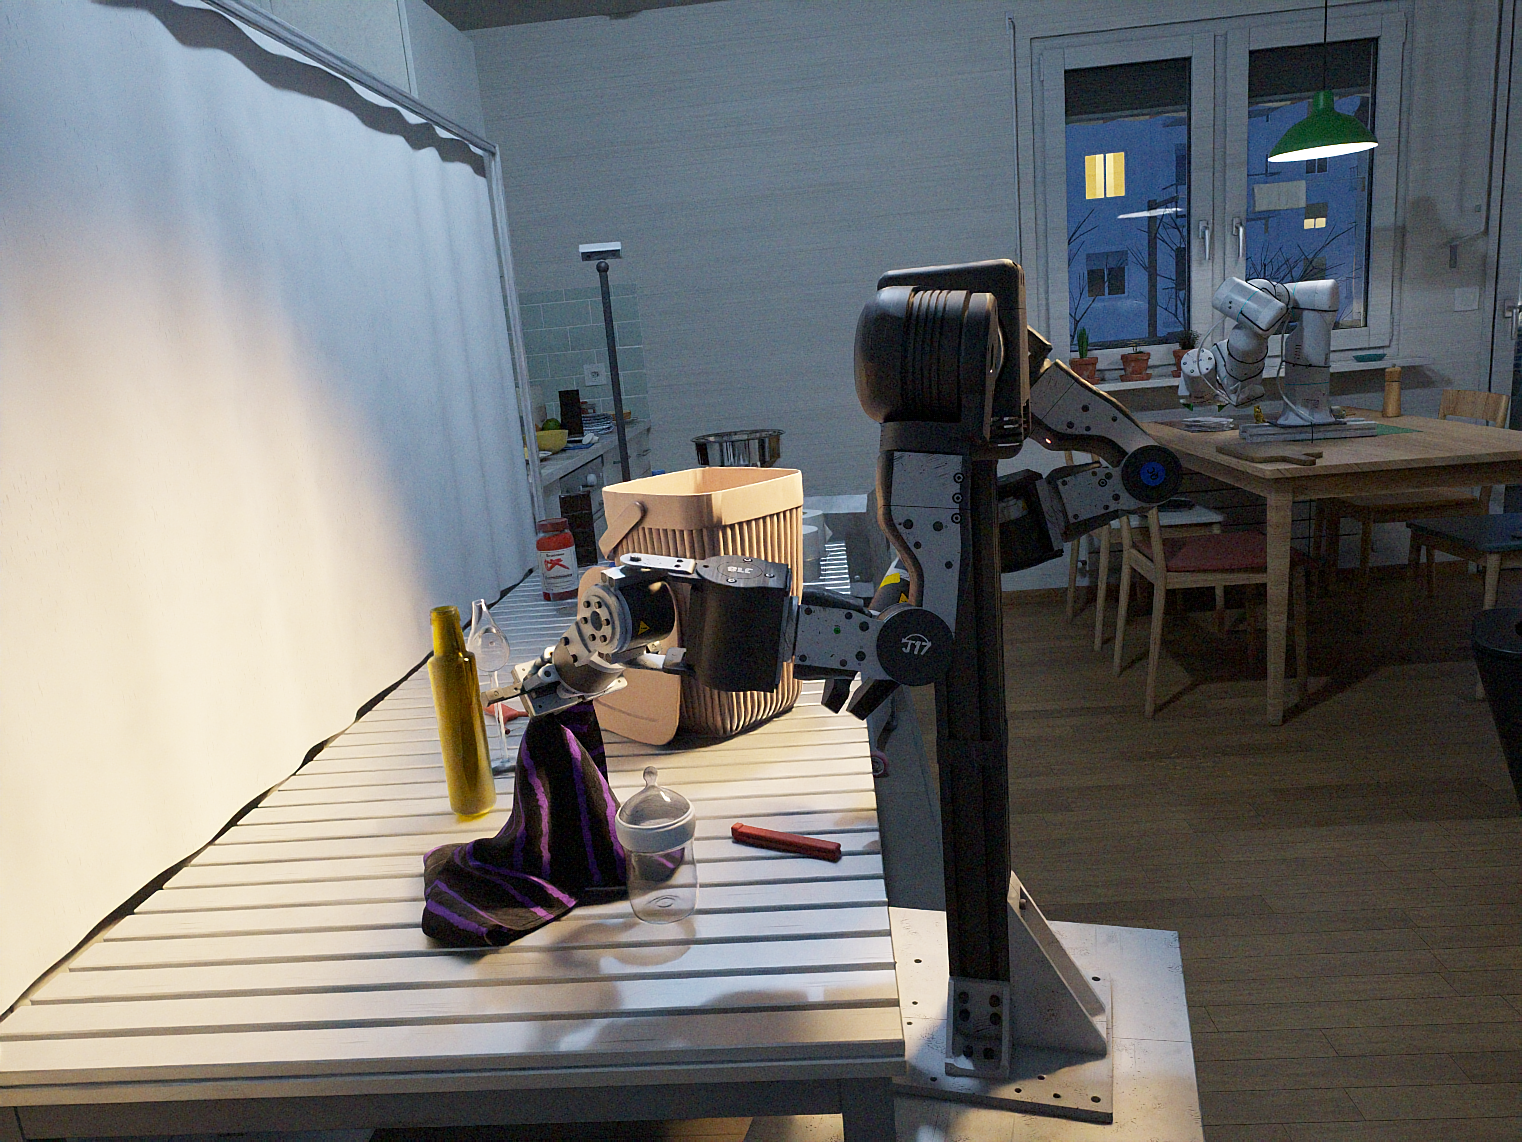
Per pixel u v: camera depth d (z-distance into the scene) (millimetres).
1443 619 3788
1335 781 2626
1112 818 2538
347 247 1574
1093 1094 988
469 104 3171
